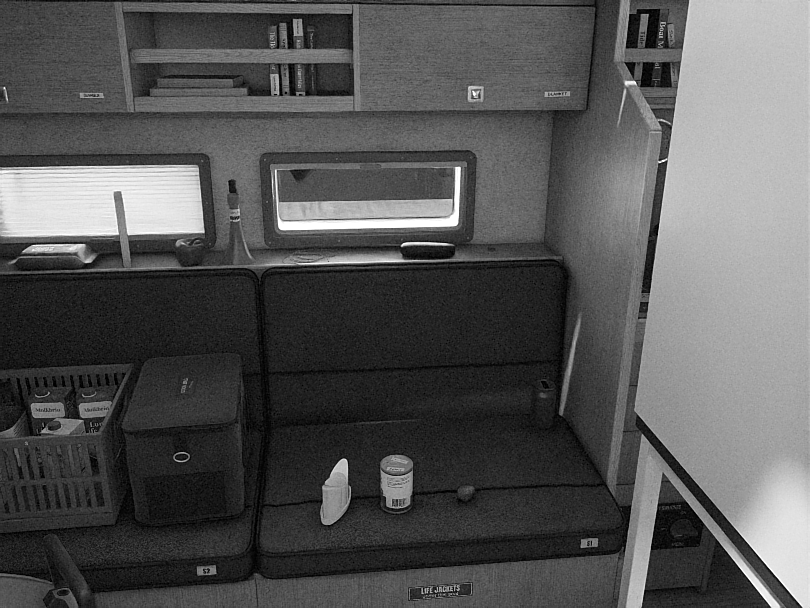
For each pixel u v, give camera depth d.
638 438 1.899
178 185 2.113
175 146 2.088
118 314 1.959
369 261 2.119
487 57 1.828
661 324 1.273
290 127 2.106
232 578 1.629
